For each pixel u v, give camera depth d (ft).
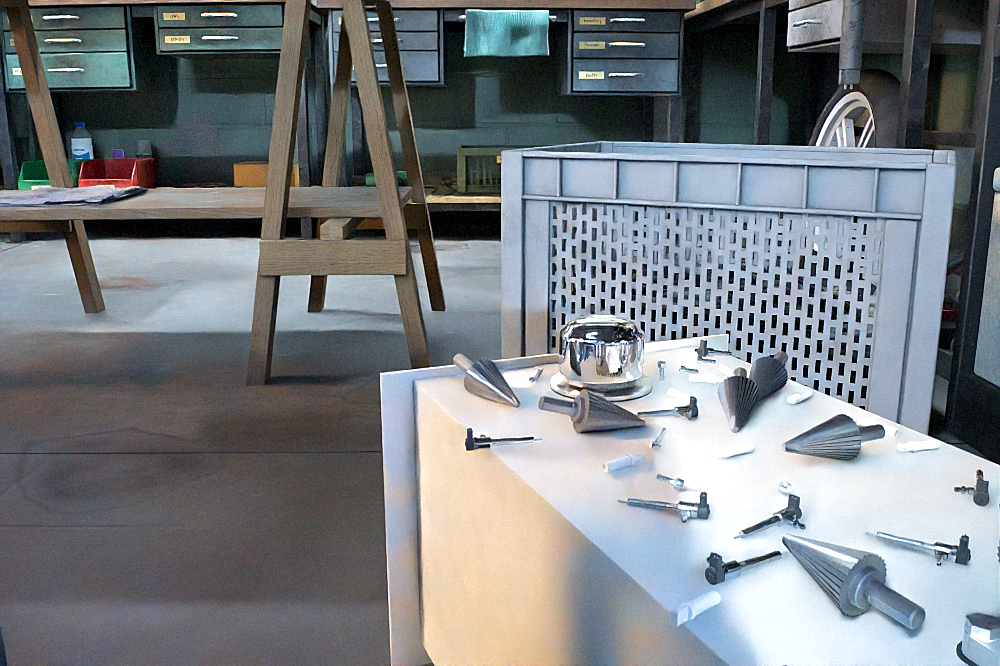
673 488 1.743
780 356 2.360
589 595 1.559
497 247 10.499
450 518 2.245
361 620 2.894
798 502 1.588
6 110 10.692
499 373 2.270
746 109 12.529
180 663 2.655
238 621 2.881
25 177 11.098
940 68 9.105
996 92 4.153
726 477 1.794
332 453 4.294
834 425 1.832
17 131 11.821
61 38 10.461
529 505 1.770
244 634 2.809
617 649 1.480
